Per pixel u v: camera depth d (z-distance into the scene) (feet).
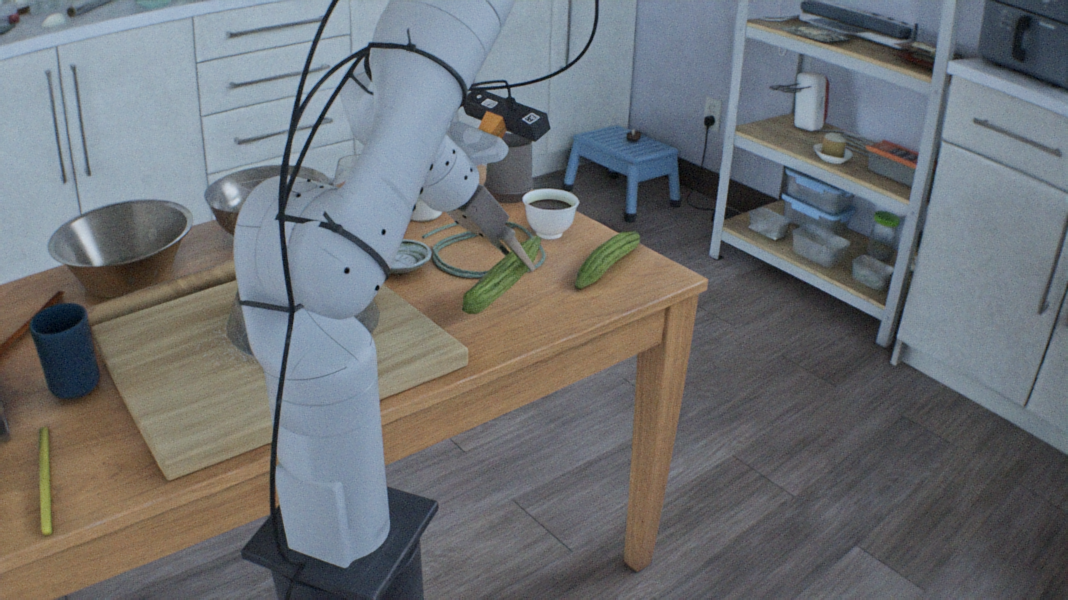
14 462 2.846
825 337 7.706
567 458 6.188
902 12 7.617
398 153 1.998
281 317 2.131
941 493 5.781
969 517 5.533
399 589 2.462
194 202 7.929
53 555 2.606
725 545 5.412
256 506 3.113
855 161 7.727
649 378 4.505
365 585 2.328
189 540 2.970
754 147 8.169
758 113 9.543
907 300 6.952
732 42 9.510
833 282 7.860
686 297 4.202
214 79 7.535
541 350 3.680
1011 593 4.844
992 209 6.022
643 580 5.152
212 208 4.300
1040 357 5.976
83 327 3.108
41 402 3.184
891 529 5.480
